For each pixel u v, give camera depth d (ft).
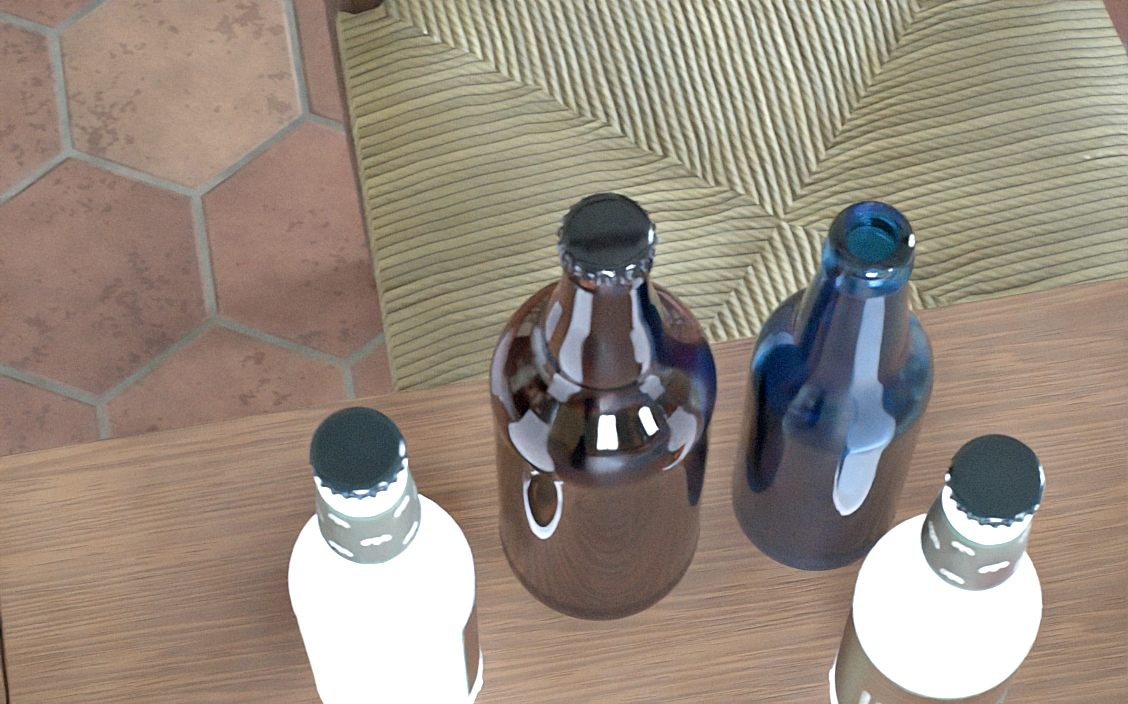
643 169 4.944
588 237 2.791
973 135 4.947
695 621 3.581
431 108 4.974
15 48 6.681
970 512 2.821
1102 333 3.724
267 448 3.664
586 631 3.576
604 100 4.989
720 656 3.565
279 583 3.598
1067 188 4.911
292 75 6.657
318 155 6.582
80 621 3.580
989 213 4.893
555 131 4.966
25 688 3.548
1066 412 3.684
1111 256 4.867
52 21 6.707
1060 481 3.650
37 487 3.644
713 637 3.574
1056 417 3.681
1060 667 3.560
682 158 4.943
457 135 4.950
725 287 4.879
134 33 6.696
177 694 3.546
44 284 6.463
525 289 4.840
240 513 3.632
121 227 6.515
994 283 4.856
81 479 3.648
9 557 3.610
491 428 3.674
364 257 6.489
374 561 2.994
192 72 6.659
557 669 3.558
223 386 6.374
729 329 4.838
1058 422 3.679
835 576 3.603
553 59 5.006
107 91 6.641
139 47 6.683
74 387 6.373
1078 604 3.590
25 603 3.588
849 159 4.950
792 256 4.882
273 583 3.598
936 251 4.884
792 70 4.996
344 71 5.080
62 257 6.488
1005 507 2.819
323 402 6.361
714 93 4.980
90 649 3.566
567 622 3.580
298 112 6.622
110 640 3.571
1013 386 3.697
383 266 4.902
